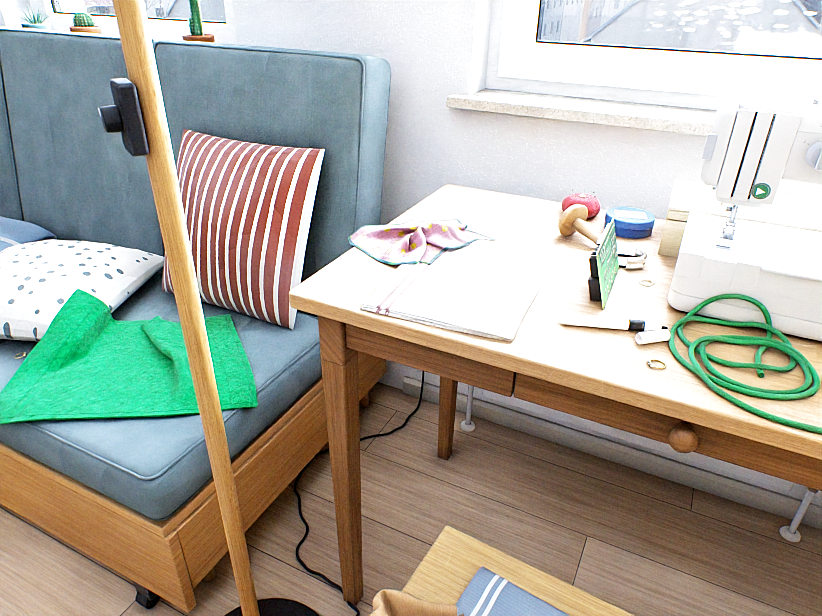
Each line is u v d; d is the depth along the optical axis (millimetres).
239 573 947
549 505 1463
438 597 757
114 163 1640
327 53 1279
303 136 1342
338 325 876
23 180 1847
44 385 1154
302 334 1345
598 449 1599
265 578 1279
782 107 694
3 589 1249
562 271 925
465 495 1488
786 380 683
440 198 1215
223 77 1396
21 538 1361
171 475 997
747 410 634
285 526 1399
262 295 1330
